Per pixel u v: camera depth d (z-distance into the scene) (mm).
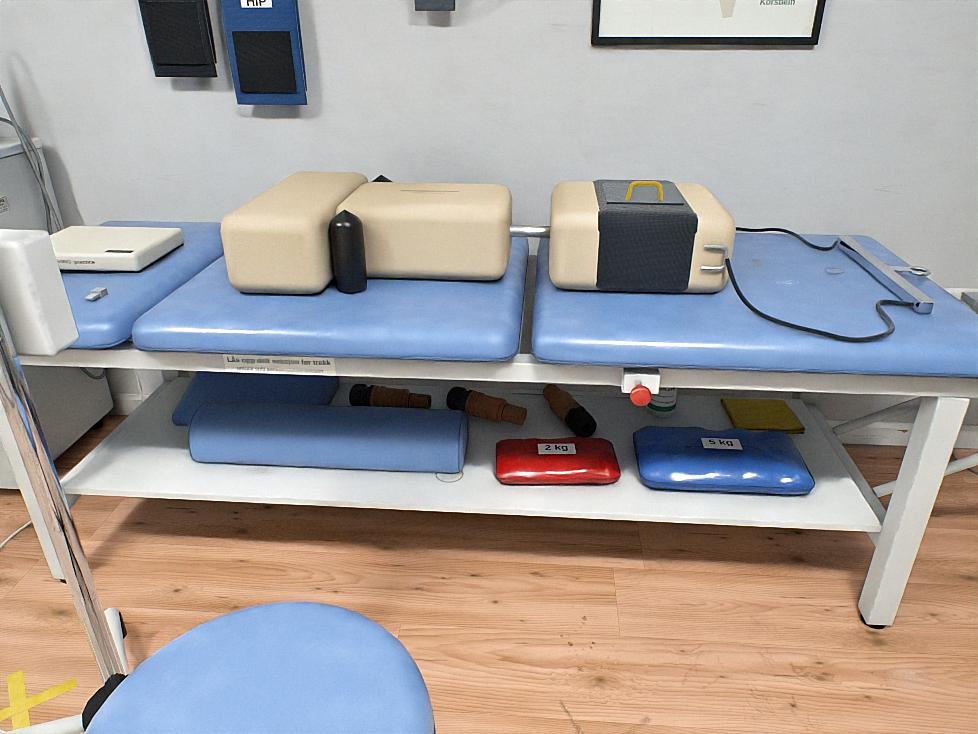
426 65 1659
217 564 1576
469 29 1617
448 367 1221
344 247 1264
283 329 1193
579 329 1173
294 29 1593
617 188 1380
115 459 1566
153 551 1614
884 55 1577
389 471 1524
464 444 1532
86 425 1996
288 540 1647
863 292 1311
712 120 1665
